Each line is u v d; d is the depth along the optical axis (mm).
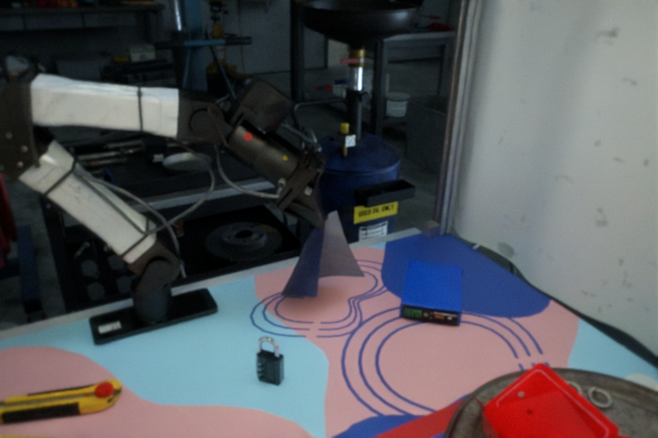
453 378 804
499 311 954
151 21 5942
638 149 808
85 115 726
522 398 721
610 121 833
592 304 936
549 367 805
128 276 1770
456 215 1215
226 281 1025
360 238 2151
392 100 4430
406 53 4213
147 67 3514
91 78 5413
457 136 1109
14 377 786
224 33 6218
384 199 1987
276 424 720
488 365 830
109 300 1633
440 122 3805
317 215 878
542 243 993
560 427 658
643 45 768
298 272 912
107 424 713
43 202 1425
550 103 940
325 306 956
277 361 761
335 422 725
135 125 747
